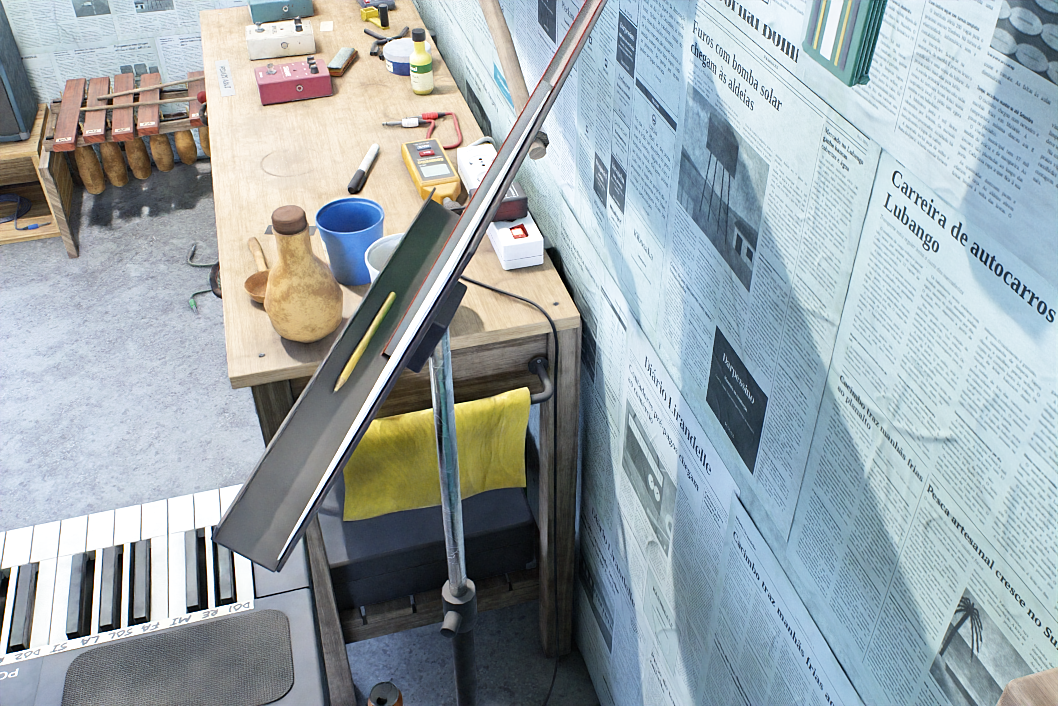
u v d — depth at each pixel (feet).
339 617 5.113
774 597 2.879
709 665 3.527
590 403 4.457
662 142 3.088
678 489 3.522
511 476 4.256
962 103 1.714
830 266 2.249
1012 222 1.653
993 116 1.649
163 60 9.479
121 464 6.840
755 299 2.641
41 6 8.905
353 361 2.695
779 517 2.749
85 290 8.419
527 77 4.510
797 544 2.665
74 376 7.560
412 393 4.176
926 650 2.140
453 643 3.540
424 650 5.684
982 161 1.694
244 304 4.155
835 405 2.333
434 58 6.081
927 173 1.840
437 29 6.487
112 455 6.908
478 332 4.000
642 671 4.440
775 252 2.484
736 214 2.664
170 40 9.385
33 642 2.671
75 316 8.140
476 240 1.567
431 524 5.189
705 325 3.012
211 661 2.538
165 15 9.234
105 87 9.040
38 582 2.824
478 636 5.753
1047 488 1.689
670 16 2.857
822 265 2.282
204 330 7.984
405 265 3.066
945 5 1.712
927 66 1.787
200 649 2.576
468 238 1.685
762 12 2.333
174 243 8.967
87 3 8.991
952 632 2.033
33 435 7.067
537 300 4.161
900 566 2.180
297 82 5.567
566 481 4.744
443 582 5.298
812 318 2.371
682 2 2.761
